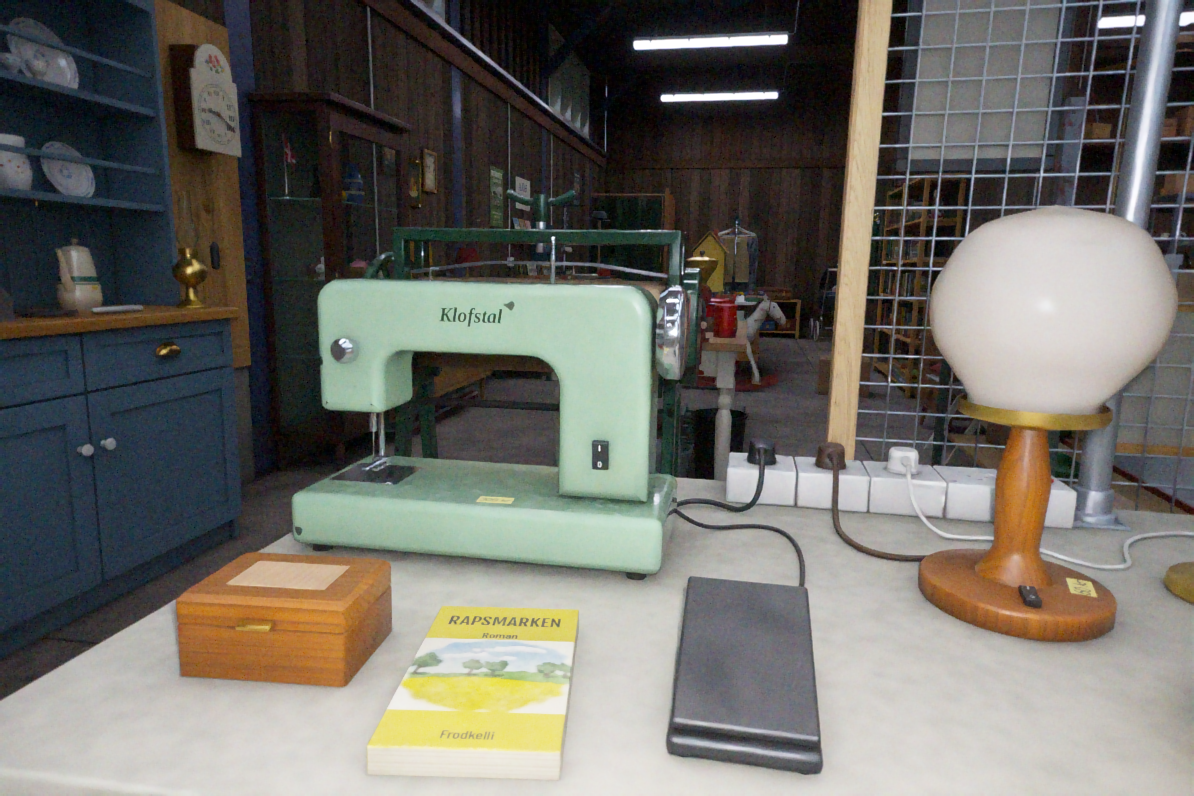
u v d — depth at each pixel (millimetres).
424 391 1593
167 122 3031
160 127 2693
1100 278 563
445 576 717
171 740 474
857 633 623
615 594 685
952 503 906
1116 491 3062
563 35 9081
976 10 1235
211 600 532
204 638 536
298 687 531
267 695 521
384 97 4797
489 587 695
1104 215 595
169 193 2739
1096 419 609
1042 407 614
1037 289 574
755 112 11449
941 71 1265
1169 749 488
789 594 548
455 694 492
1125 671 578
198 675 541
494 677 512
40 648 2107
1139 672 578
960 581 672
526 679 510
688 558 772
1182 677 573
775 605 539
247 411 3619
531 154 7994
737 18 11314
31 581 2089
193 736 478
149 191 2741
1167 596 713
